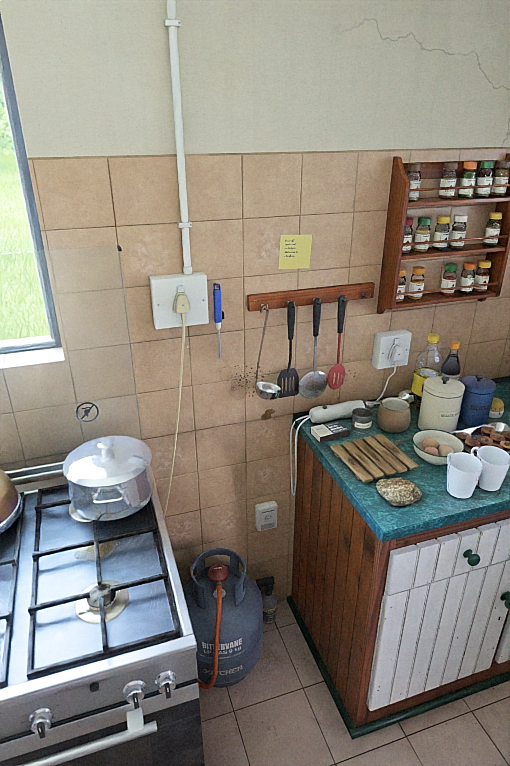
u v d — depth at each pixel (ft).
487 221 5.639
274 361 5.547
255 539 6.589
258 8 4.112
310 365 5.715
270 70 4.331
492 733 5.677
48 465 4.888
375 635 5.033
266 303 5.150
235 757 5.472
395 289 5.305
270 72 4.337
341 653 5.741
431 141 5.051
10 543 4.303
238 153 4.530
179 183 4.415
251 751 5.524
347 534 5.119
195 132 4.354
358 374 5.979
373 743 5.590
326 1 4.243
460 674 5.761
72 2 3.732
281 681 6.211
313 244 5.111
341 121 4.695
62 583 3.928
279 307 5.214
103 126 4.125
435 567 4.749
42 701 3.273
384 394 6.233
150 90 4.120
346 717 5.776
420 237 5.253
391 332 5.805
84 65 3.915
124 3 3.829
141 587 3.892
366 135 4.824
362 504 4.595
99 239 4.468
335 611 5.730
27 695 3.170
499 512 4.812
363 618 5.048
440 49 4.698
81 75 3.936
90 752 3.336
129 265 4.641
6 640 3.446
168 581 3.941
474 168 5.100
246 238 4.873
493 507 4.597
